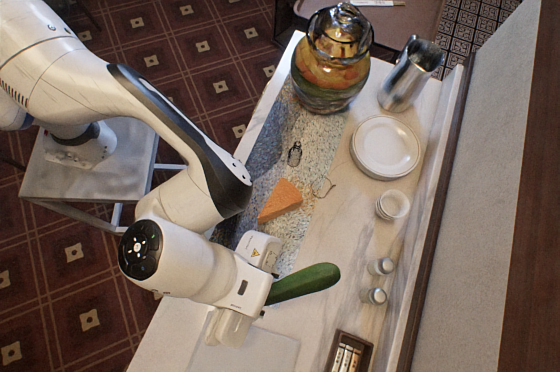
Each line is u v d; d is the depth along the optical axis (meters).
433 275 0.644
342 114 0.906
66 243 1.608
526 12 0.687
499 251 0.482
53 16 0.375
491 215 0.535
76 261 1.582
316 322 0.712
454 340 0.505
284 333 0.700
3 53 0.340
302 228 0.783
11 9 0.340
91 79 0.367
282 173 0.830
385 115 0.864
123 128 1.042
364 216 0.806
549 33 0.615
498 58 0.733
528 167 0.509
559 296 0.440
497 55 0.744
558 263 0.457
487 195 0.568
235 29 2.165
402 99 0.853
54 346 1.449
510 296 0.436
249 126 0.873
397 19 1.234
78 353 1.446
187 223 0.425
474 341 0.461
